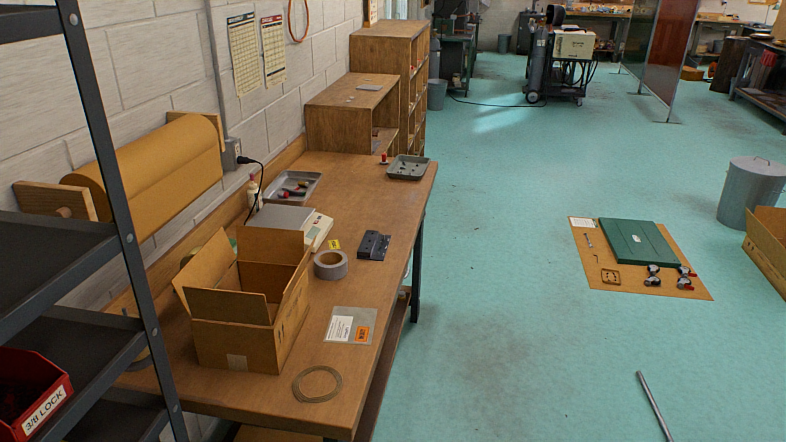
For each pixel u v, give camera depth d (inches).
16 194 38.74
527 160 196.07
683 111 264.91
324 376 46.69
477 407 88.25
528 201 163.17
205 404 43.80
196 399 43.97
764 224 135.48
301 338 51.25
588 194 168.87
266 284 54.80
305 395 44.63
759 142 221.66
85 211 38.18
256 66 76.63
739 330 107.71
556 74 300.05
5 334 24.51
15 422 26.32
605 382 93.91
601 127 236.46
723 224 151.11
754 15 377.93
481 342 103.19
